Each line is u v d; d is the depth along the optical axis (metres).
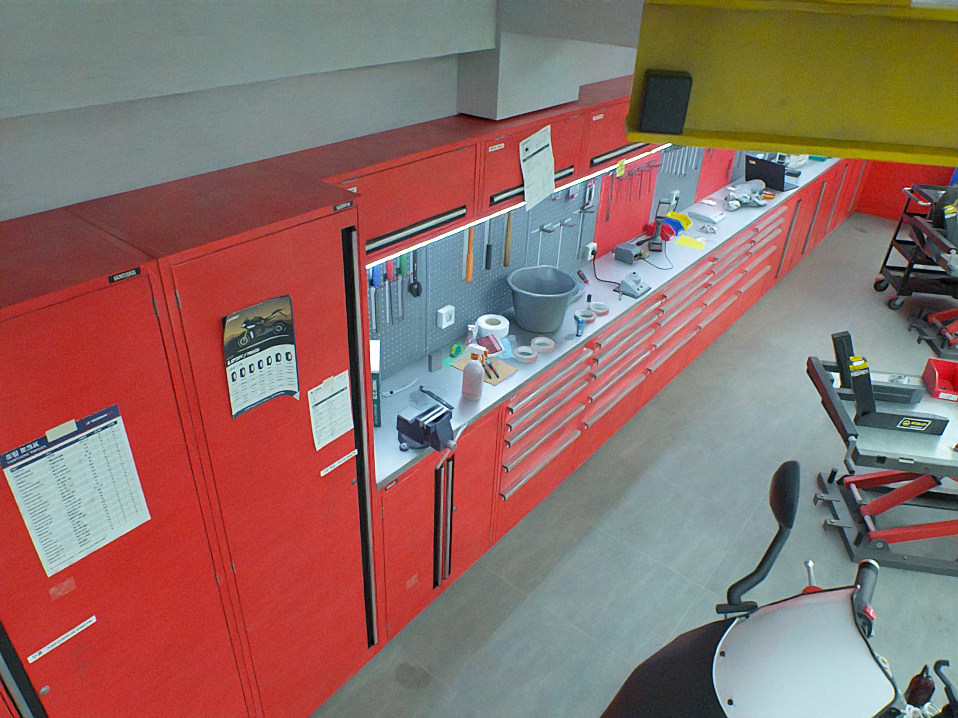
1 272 1.409
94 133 1.747
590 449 4.007
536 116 2.789
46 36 1.425
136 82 1.599
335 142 2.354
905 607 3.213
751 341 5.351
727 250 4.615
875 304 5.977
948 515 3.750
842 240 7.274
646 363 4.227
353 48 2.042
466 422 2.564
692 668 1.099
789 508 1.128
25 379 1.359
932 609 3.206
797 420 4.472
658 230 4.325
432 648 2.964
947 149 0.618
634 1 2.144
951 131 0.616
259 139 2.125
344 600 2.547
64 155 1.711
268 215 1.733
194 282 1.577
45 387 1.396
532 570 3.348
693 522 3.656
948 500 3.840
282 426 1.968
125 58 1.561
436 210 2.449
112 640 1.765
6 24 1.364
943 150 0.614
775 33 0.602
